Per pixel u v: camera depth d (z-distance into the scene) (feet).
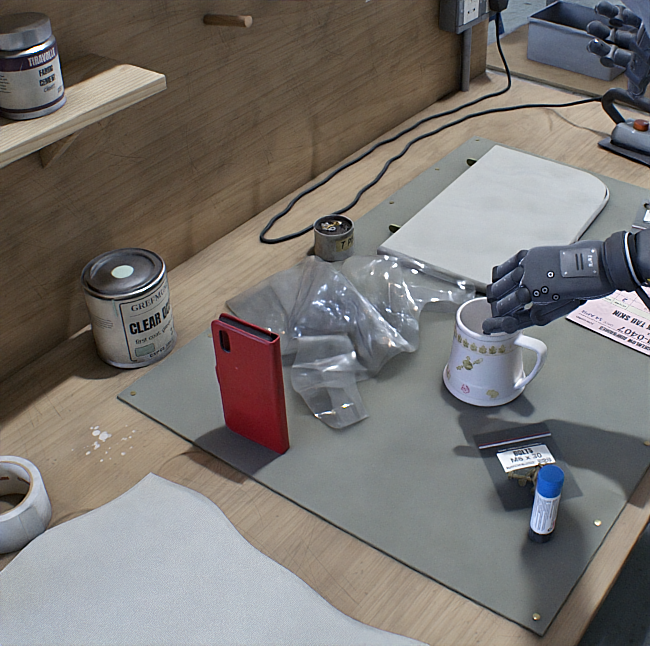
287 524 3.078
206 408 3.533
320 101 4.925
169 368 3.726
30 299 3.631
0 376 3.611
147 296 3.595
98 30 3.481
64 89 3.185
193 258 4.431
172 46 3.859
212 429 3.437
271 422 3.261
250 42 4.282
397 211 4.811
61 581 2.822
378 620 2.761
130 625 2.700
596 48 2.627
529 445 3.375
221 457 3.317
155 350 3.745
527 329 3.994
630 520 3.111
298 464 3.300
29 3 3.158
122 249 3.804
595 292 3.109
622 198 4.977
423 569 2.917
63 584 2.813
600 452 3.373
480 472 3.285
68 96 3.132
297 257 4.456
